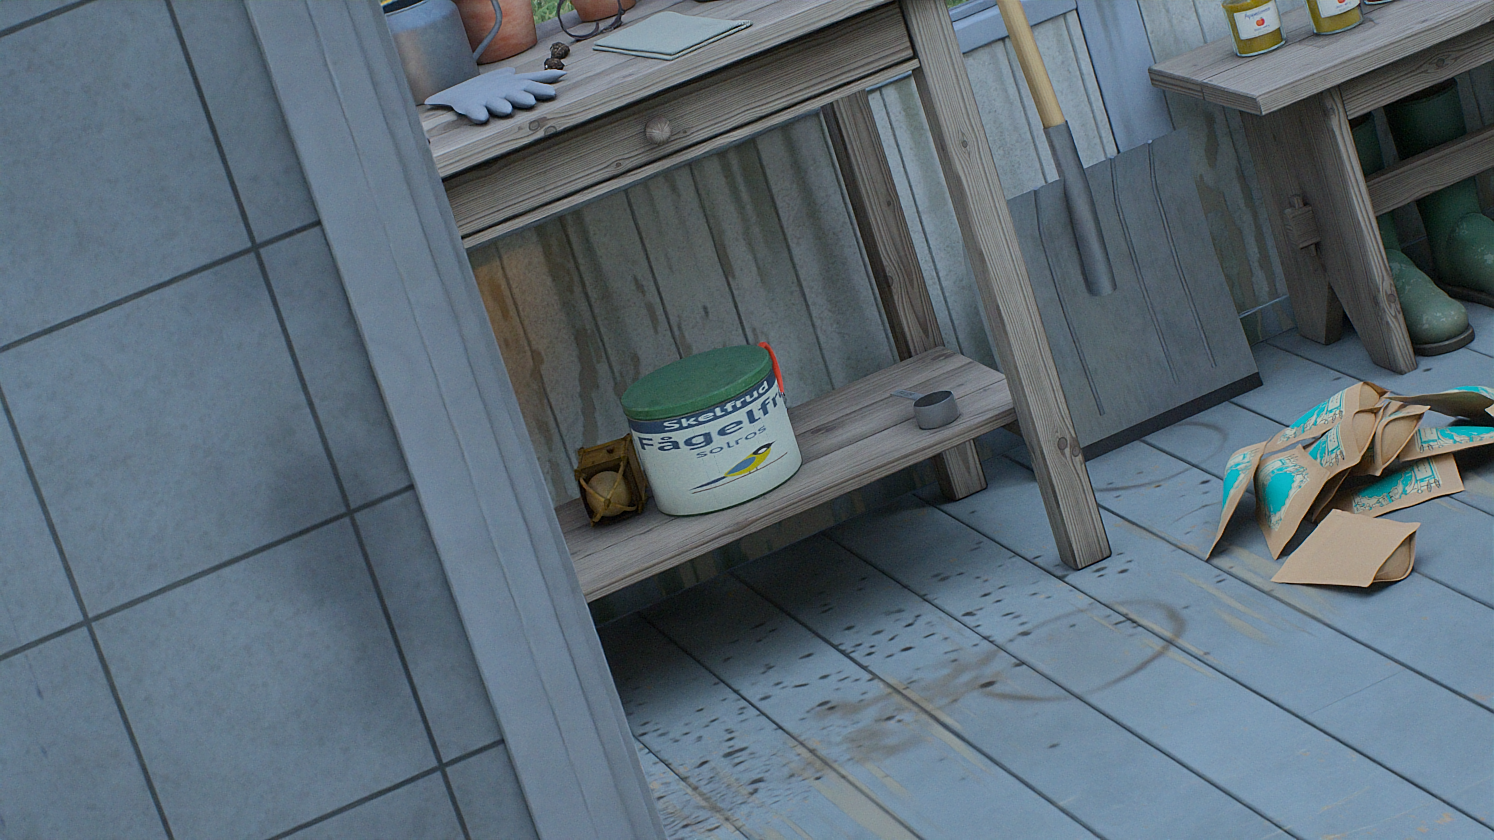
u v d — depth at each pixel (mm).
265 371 2081
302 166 2063
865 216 5464
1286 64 5419
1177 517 5248
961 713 4854
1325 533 4939
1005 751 4701
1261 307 5804
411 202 2073
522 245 5437
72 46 2018
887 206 5468
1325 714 4504
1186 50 5695
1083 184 5489
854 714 4962
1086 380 5568
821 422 5369
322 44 2043
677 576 5593
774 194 5538
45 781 2084
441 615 2136
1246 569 4997
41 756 2081
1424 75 5424
